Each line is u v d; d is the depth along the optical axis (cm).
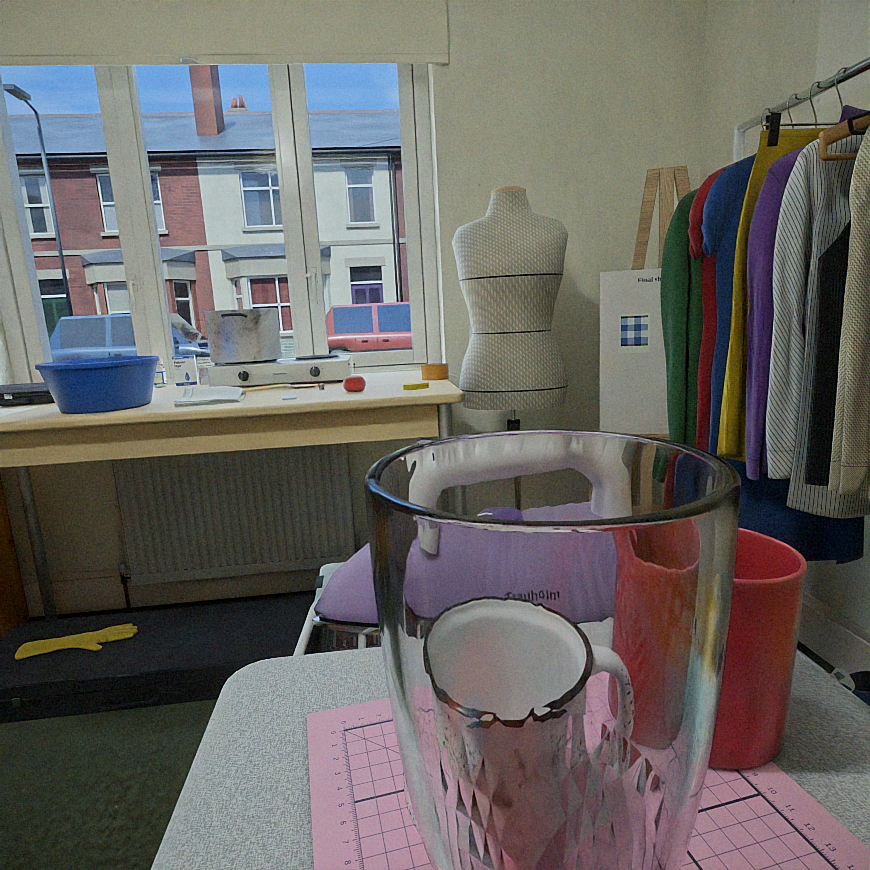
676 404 148.3
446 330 229.5
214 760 30.5
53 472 223.1
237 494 223.4
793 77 176.8
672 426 150.4
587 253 229.8
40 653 181.1
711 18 214.5
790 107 131.8
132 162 217.1
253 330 190.0
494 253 173.7
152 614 203.8
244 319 188.2
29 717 168.7
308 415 155.0
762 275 111.1
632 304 192.8
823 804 26.0
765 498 141.8
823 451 102.9
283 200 226.6
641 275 191.7
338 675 37.2
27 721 168.9
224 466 220.7
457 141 216.3
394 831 25.4
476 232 177.9
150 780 144.4
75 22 194.1
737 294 122.6
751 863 23.1
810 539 146.2
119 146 216.7
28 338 226.0
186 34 198.2
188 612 204.0
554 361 182.7
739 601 26.0
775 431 111.8
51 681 167.5
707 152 222.7
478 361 183.9
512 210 177.6
